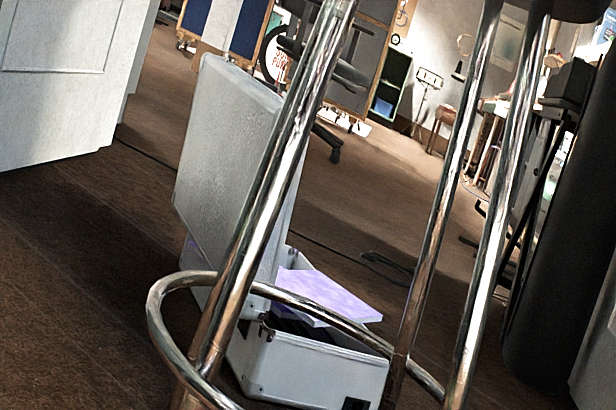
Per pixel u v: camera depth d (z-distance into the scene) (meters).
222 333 0.618
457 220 4.374
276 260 1.097
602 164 1.794
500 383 1.793
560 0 0.661
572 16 0.699
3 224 1.306
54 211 1.494
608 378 1.692
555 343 1.847
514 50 10.336
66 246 1.358
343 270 2.127
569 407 1.857
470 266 3.133
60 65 1.632
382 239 2.806
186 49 6.822
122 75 2.150
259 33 6.585
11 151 1.522
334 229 2.583
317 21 0.783
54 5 1.511
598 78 1.866
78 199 1.635
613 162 1.790
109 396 0.962
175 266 1.536
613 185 1.794
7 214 1.358
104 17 1.791
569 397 1.920
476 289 0.635
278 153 0.614
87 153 1.975
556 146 2.164
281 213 1.084
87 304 1.181
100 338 1.098
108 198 1.744
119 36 1.927
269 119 1.090
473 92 0.795
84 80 1.793
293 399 1.171
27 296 1.103
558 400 1.873
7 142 1.492
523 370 1.875
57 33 1.567
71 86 1.728
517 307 1.955
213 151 1.297
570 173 1.863
